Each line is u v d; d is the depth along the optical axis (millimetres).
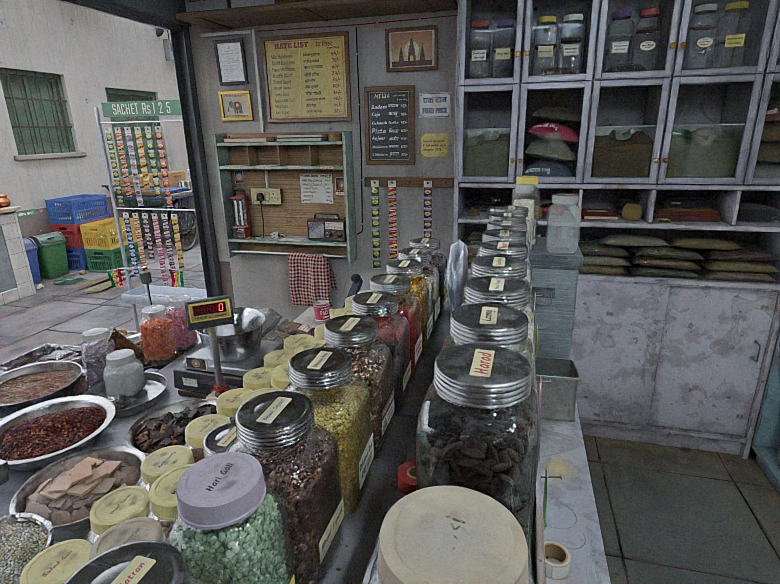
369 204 2782
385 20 2471
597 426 2508
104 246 5621
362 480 660
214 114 2863
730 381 2262
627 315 2280
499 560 255
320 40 2571
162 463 858
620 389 2394
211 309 1285
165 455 880
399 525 279
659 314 2242
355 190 2779
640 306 2253
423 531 273
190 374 1429
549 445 1218
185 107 2877
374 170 2716
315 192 2836
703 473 2248
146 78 7112
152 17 2488
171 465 854
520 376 405
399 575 248
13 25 5237
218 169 2828
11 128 5281
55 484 966
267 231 2994
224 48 2707
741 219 2136
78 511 935
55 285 5282
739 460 2329
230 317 1304
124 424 1341
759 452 2235
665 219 2132
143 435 1194
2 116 5183
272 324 1886
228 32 2674
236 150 2887
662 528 1946
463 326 514
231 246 2992
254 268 3106
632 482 2199
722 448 2376
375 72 2559
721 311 2183
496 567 251
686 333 2249
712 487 2160
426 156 2617
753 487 2155
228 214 2941
